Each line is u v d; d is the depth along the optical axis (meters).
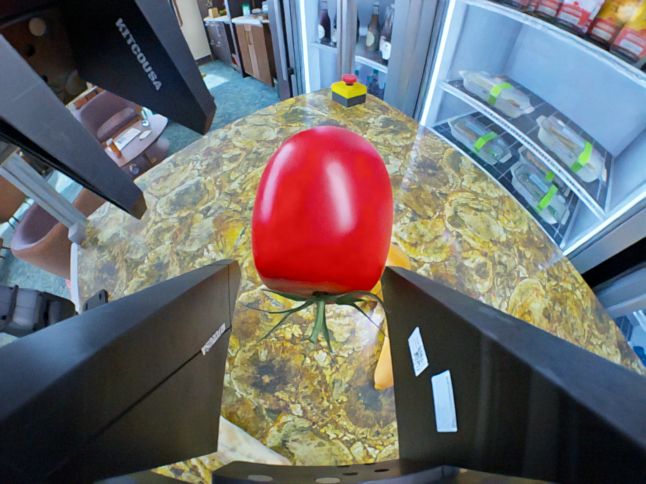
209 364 0.061
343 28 0.468
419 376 0.058
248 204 0.422
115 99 1.670
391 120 0.548
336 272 0.074
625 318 0.613
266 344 0.309
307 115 0.560
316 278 0.074
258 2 1.857
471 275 0.348
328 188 0.073
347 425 0.255
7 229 1.661
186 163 0.493
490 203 0.419
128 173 1.537
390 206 0.087
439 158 0.479
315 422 0.258
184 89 0.058
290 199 0.074
